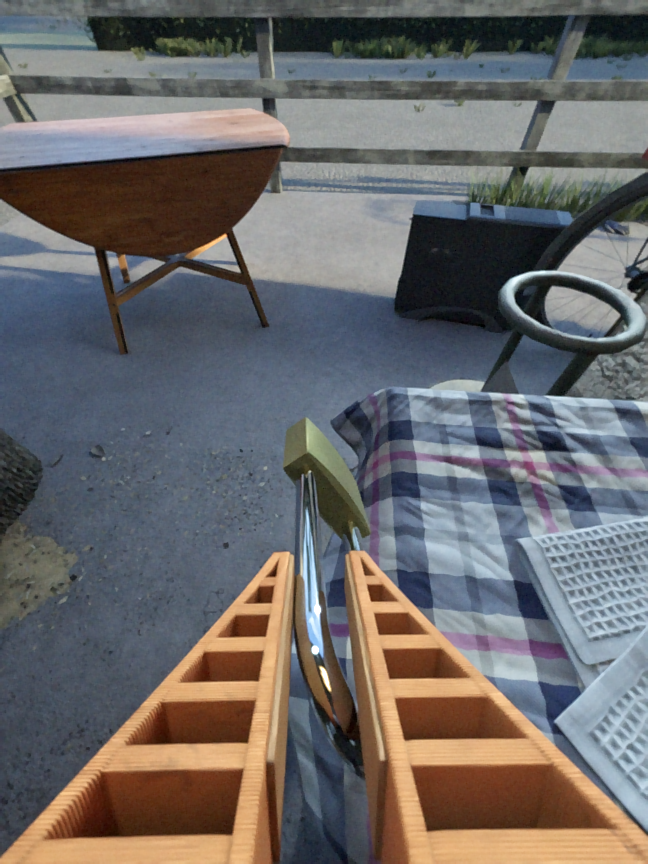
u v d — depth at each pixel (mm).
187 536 1074
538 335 469
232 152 1208
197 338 1687
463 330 1718
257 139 1271
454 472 294
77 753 772
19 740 786
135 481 1196
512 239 1408
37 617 939
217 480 1192
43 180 1112
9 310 1839
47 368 1556
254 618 67
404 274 1637
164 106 5041
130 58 8416
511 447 310
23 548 1050
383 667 54
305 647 70
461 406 337
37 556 1031
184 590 978
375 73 6889
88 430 1336
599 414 330
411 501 275
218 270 1624
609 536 248
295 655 224
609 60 7750
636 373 669
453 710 51
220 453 1267
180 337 1692
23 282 2014
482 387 770
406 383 1489
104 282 1414
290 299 1897
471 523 266
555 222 1349
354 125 4322
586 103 5014
